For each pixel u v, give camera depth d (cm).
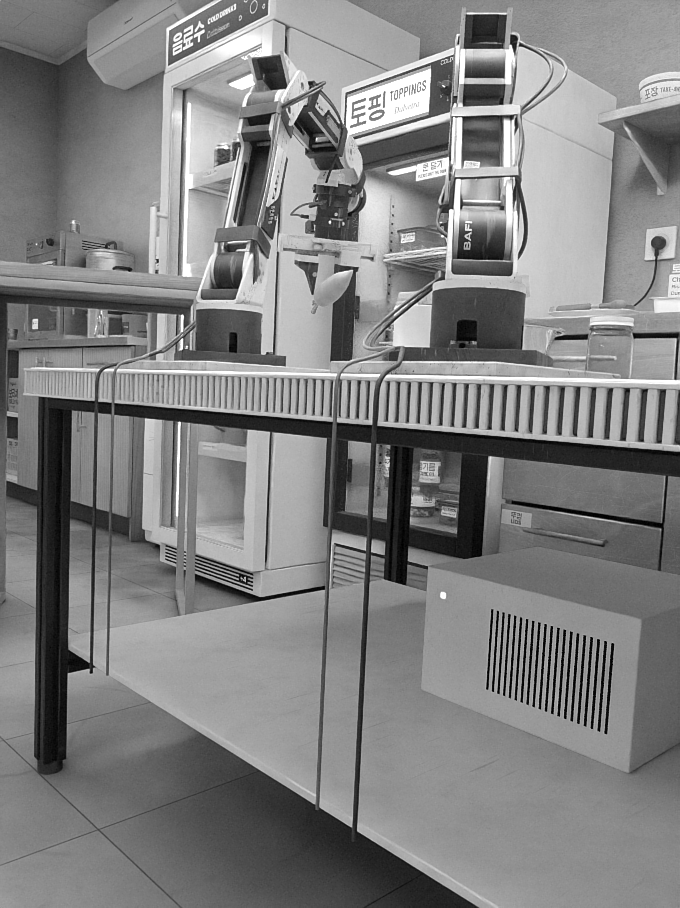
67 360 387.7
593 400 55.6
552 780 97.7
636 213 229.2
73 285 200.2
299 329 254.7
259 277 113.1
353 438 79.0
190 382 93.8
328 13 250.6
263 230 114.2
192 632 149.8
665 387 51.4
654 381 55.2
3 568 247.3
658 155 217.3
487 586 115.8
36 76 499.7
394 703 119.8
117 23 403.5
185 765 145.9
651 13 224.4
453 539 204.4
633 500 171.9
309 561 267.1
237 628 153.6
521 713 112.0
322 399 76.7
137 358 103.8
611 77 233.7
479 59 91.7
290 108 118.2
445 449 70.4
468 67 91.8
